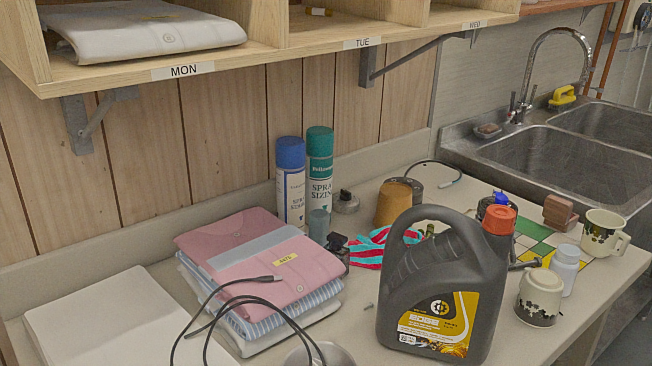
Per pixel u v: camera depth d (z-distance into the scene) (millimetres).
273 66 1079
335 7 976
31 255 888
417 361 821
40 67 484
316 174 1112
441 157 1610
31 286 885
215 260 877
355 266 1048
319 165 1101
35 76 484
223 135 1060
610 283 1021
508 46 1680
